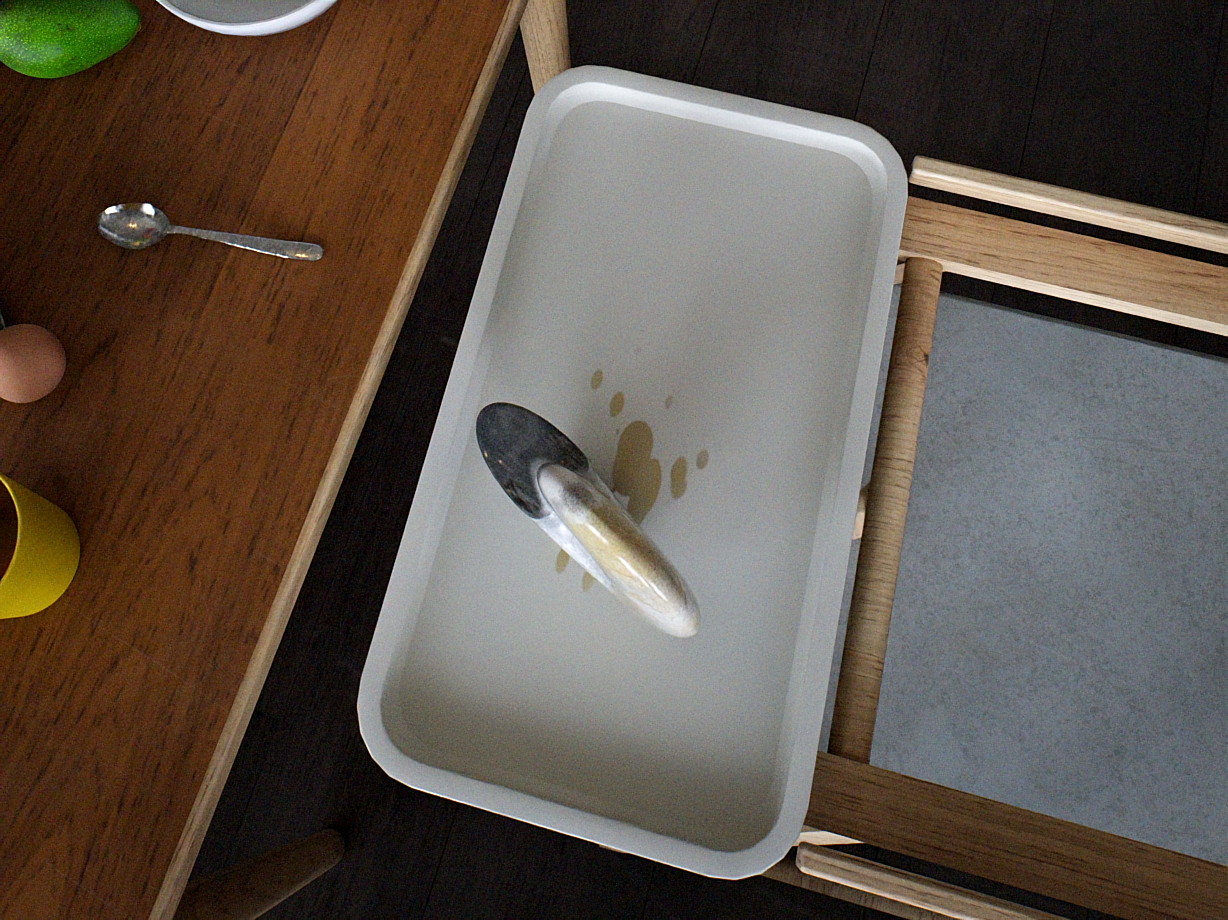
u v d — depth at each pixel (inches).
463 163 33.75
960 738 33.91
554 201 32.86
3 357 29.18
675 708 28.11
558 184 33.04
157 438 30.43
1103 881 26.88
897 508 30.17
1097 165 62.61
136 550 29.43
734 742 27.80
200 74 34.21
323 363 31.01
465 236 62.24
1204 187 61.99
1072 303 59.95
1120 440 36.80
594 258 32.23
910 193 62.36
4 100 34.10
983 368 37.74
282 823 52.50
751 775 27.54
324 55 34.31
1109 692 34.22
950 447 36.88
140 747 27.80
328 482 29.96
